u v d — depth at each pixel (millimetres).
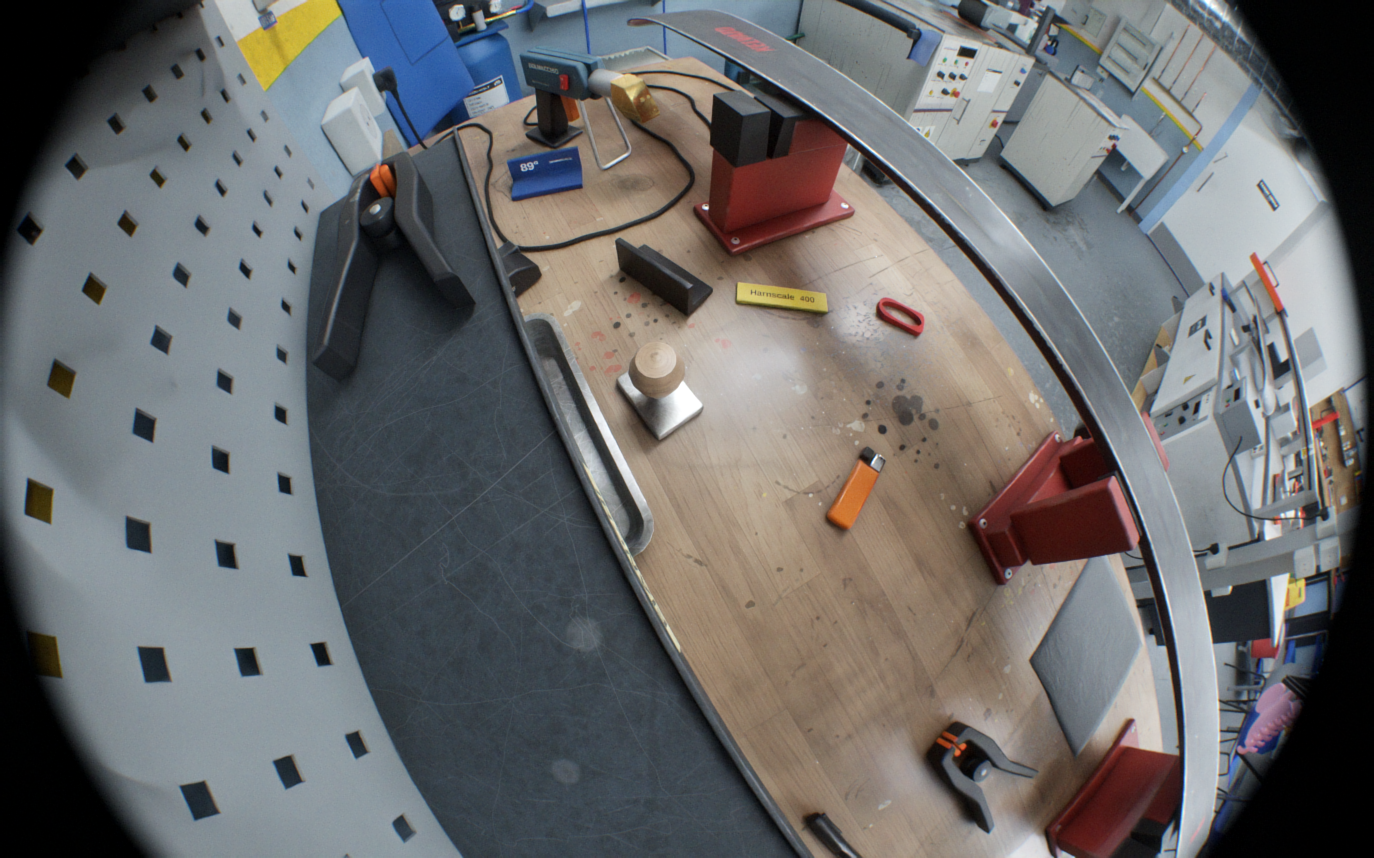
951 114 1418
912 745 254
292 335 163
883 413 373
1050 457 338
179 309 78
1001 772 225
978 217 255
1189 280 1727
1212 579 469
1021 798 205
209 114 83
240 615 73
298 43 196
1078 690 245
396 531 140
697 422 370
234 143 111
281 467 127
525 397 161
